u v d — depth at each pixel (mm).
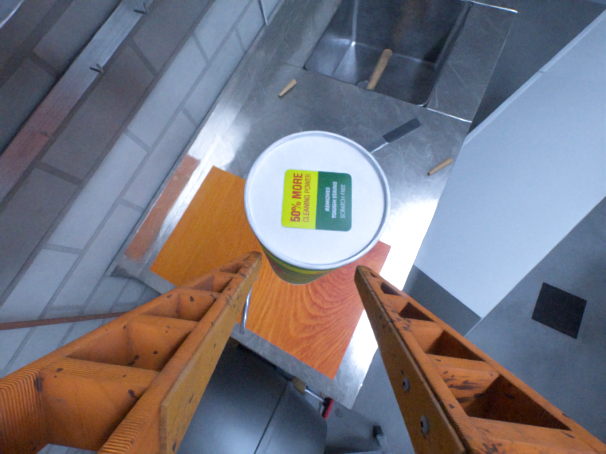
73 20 324
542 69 826
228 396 609
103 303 569
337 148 125
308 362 519
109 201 477
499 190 684
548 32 1651
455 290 605
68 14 317
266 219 114
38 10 293
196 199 640
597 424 1137
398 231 564
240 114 690
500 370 56
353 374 506
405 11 785
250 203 116
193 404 51
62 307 482
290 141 125
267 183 119
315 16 744
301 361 522
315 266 107
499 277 586
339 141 126
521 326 1265
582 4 1672
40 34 303
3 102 299
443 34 792
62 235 426
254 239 597
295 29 741
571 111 722
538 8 1704
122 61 395
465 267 621
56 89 334
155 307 64
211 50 540
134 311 61
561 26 1650
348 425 1249
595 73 754
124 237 544
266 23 647
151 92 460
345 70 925
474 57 649
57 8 306
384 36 881
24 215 366
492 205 671
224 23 541
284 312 549
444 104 626
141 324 57
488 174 718
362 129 636
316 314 540
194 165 625
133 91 430
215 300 73
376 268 548
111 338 53
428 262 658
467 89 629
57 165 376
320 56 767
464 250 641
